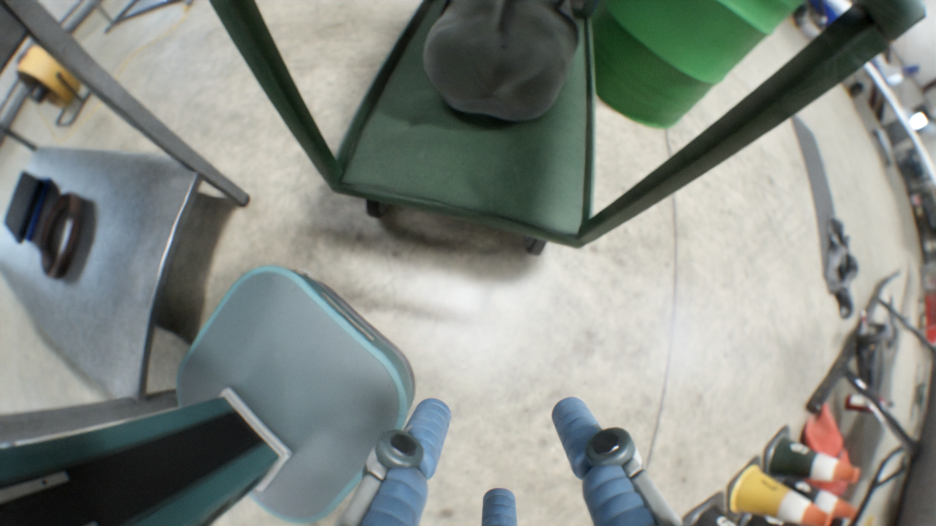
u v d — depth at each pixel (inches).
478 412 28.10
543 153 25.65
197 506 7.58
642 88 32.82
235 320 18.03
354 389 18.14
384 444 2.88
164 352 24.86
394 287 29.96
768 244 37.97
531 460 27.41
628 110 37.56
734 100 46.43
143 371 16.69
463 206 23.67
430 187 23.74
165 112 31.57
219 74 33.95
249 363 17.53
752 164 41.95
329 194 31.36
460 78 19.91
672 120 37.47
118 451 6.01
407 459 2.83
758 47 61.37
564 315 31.16
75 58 5.49
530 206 24.30
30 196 13.98
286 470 16.14
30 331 18.90
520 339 30.14
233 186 26.53
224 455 11.73
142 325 17.19
